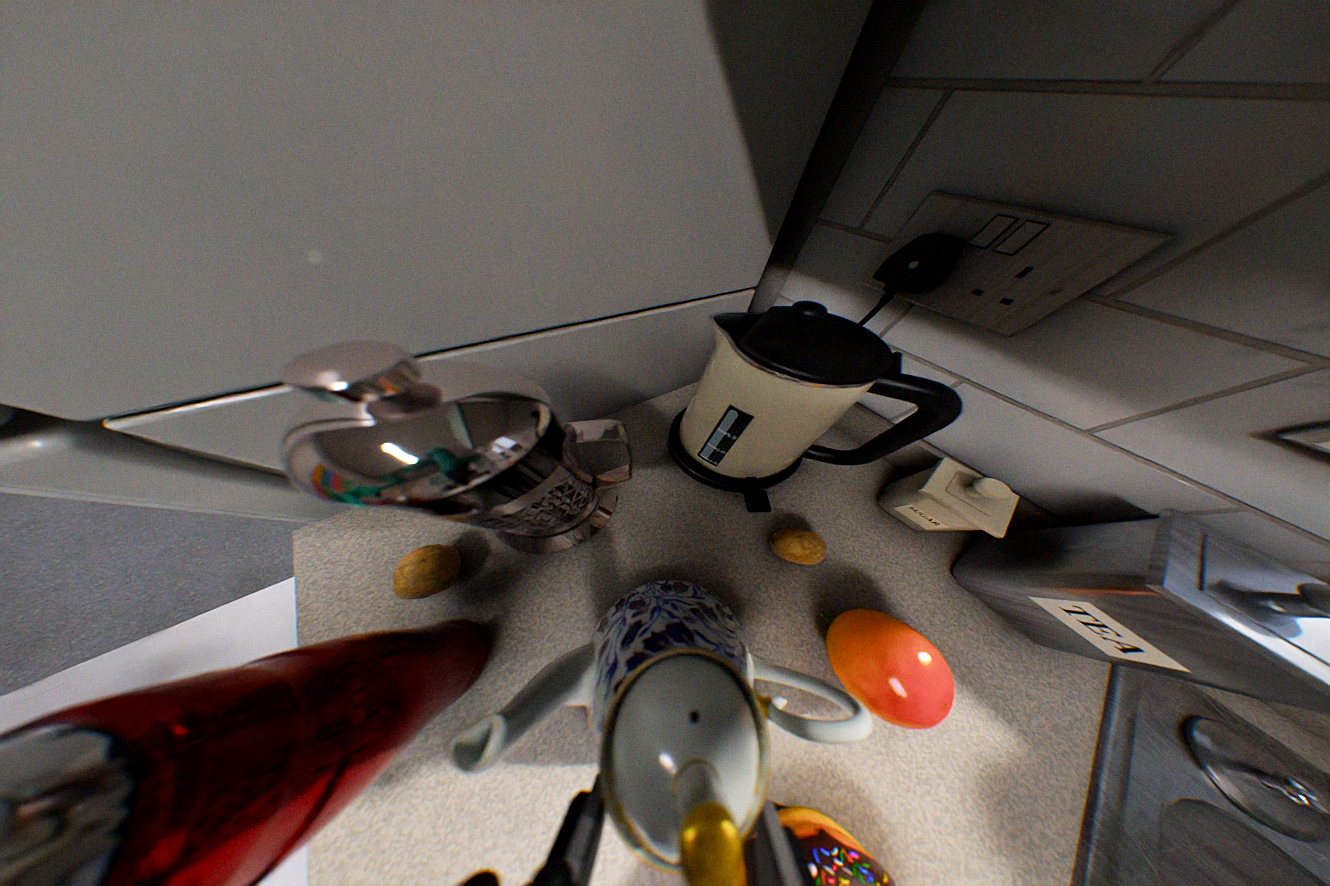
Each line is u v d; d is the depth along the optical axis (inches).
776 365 6.50
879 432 14.14
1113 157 6.20
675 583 8.76
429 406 4.01
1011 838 6.84
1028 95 6.52
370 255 5.75
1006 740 8.01
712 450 10.66
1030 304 8.07
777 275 14.09
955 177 7.99
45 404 5.09
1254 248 5.67
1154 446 8.08
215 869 2.73
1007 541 10.68
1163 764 7.92
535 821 6.37
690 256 10.18
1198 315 6.50
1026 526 11.51
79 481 6.22
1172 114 5.54
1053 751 7.95
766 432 8.53
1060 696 8.81
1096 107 6.03
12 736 2.66
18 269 3.97
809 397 6.94
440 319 7.45
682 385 18.67
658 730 3.88
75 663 28.08
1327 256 5.26
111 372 5.19
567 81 5.26
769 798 6.90
